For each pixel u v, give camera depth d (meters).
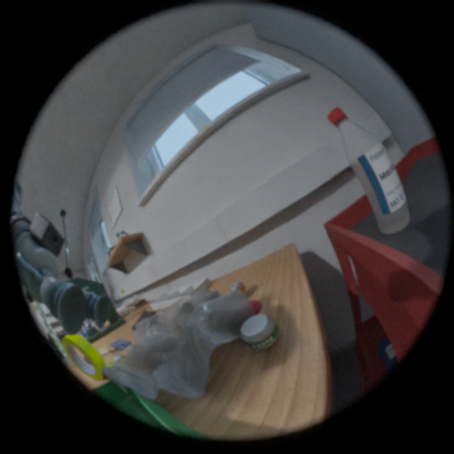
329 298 0.369
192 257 0.492
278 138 0.382
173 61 0.499
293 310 0.112
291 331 0.086
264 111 0.381
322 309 0.379
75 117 0.327
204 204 0.502
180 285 0.606
